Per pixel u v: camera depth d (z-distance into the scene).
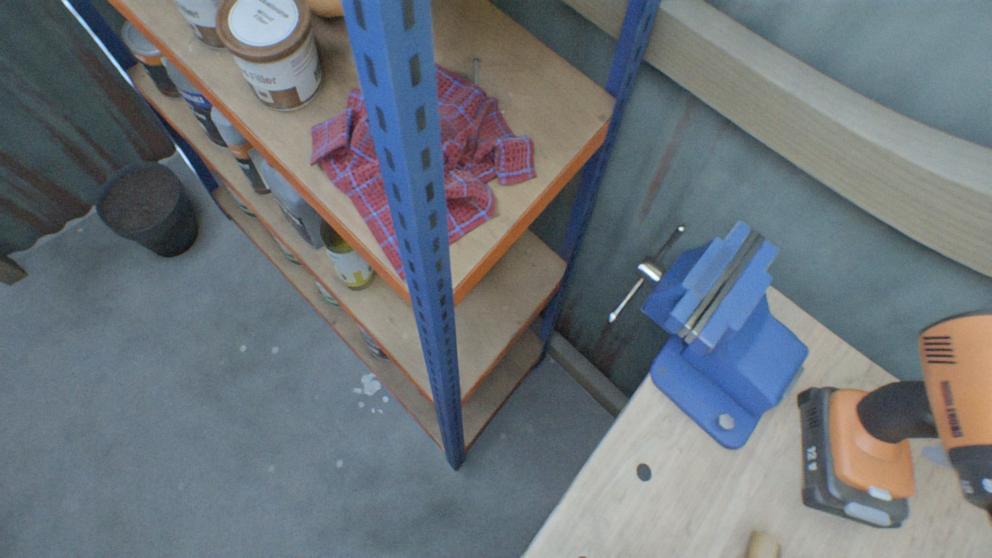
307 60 0.692
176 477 1.454
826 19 0.589
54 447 1.484
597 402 1.558
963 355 0.468
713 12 0.645
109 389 1.543
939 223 0.585
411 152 0.386
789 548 0.598
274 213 1.166
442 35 0.793
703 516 0.607
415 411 1.434
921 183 0.571
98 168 1.717
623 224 1.036
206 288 1.670
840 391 0.601
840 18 0.586
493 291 1.106
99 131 1.661
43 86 1.510
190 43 0.772
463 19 0.806
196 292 1.664
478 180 0.666
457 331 1.069
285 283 1.682
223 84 0.745
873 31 0.565
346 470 1.468
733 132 0.735
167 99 1.278
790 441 0.642
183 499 1.434
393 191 0.443
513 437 1.512
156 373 1.563
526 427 1.523
